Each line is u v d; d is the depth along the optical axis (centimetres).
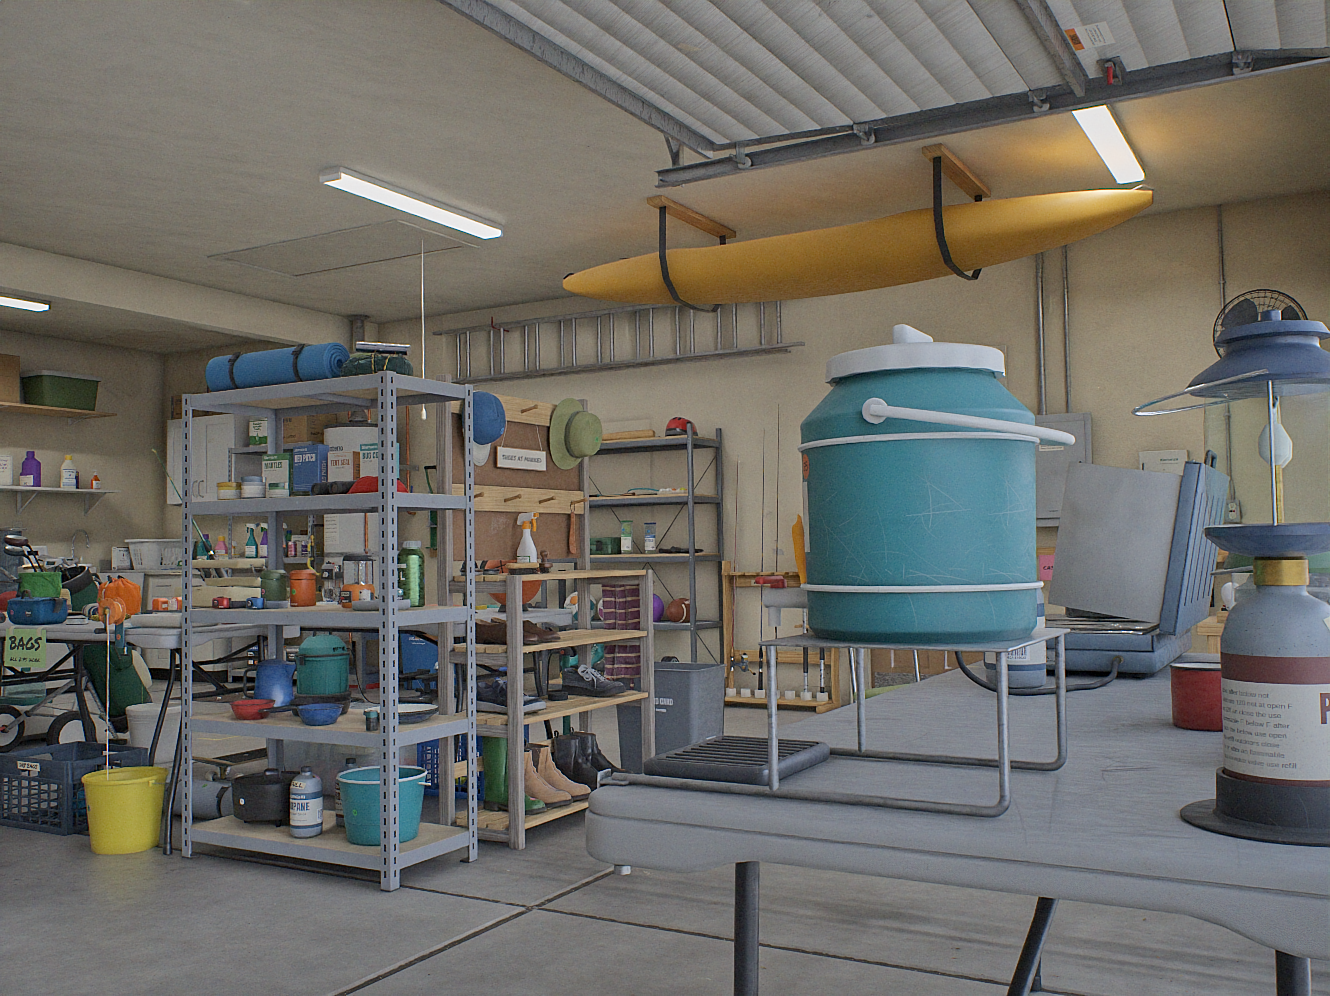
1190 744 142.2
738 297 621.2
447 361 895.5
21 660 433.9
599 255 725.0
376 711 359.6
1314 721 97.7
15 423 934.6
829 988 267.8
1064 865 95.2
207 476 975.5
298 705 391.0
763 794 115.6
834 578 115.1
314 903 339.6
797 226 666.8
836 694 726.8
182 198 595.9
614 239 688.2
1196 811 104.9
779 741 136.6
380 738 352.7
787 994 264.6
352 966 287.2
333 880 363.3
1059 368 676.2
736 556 772.5
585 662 489.1
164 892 353.3
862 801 110.6
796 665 749.7
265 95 464.3
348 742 359.2
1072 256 674.5
